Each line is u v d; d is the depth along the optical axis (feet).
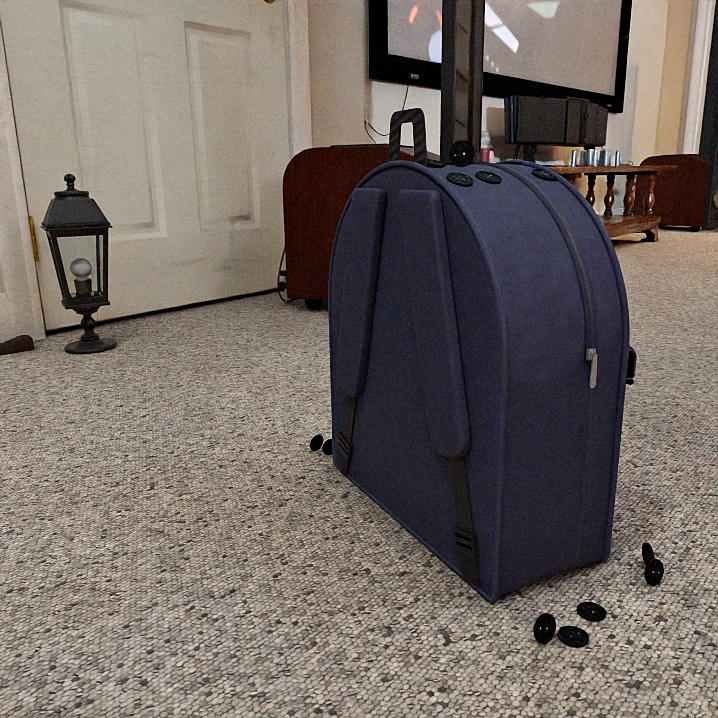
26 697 1.687
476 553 2.027
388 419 2.452
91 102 5.483
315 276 6.124
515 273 1.845
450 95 5.299
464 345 1.958
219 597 2.072
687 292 6.937
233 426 3.475
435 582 2.127
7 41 4.935
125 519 2.553
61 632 1.925
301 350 4.941
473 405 1.958
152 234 6.124
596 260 1.982
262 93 6.772
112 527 2.496
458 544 2.110
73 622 1.968
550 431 1.933
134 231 6.001
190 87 6.192
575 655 1.798
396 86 8.292
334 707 1.637
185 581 2.156
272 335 5.415
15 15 4.947
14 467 3.030
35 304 5.347
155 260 6.159
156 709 1.641
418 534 2.366
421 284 2.037
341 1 7.366
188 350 4.999
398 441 2.406
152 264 6.142
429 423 2.112
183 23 5.985
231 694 1.684
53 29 5.163
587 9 11.752
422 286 2.033
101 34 5.455
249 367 4.531
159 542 2.388
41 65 5.140
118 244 5.858
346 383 2.632
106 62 5.523
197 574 2.193
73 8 5.292
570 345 1.912
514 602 2.022
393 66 7.982
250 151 6.829
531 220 1.952
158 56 5.856
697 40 15.907
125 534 2.446
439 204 1.946
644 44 14.060
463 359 1.972
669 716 1.593
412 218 2.032
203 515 2.572
